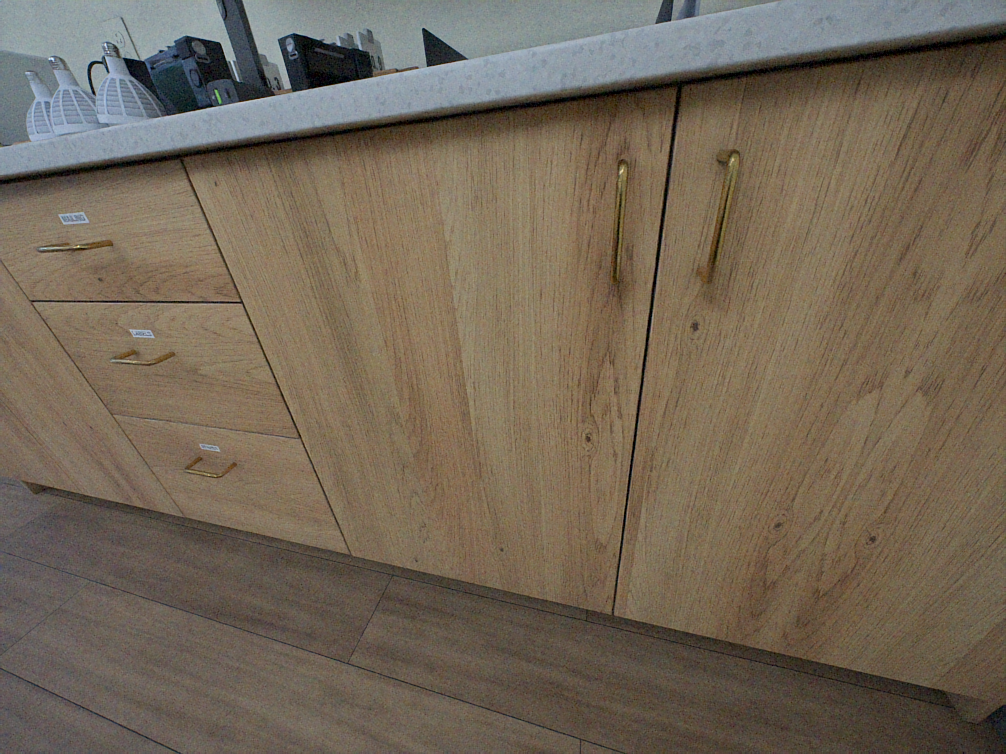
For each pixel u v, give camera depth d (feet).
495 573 2.250
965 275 0.978
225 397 2.115
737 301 1.156
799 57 0.814
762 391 1.272
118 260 1.805
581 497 1.747
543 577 2.138
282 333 1.749
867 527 1.419
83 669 2.433
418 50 2.462
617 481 1.640
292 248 1.502
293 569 2.940
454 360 1.557
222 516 2.877
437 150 1.176
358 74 1.542
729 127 0.960
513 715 2.041
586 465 1.643
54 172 1.655
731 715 1.964
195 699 2.234
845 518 1.426
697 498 1.568
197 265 1.684
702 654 2.212
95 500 3.832
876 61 0.838
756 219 1.040
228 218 1.514
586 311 1.301
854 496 1.371
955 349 1.064
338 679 2.261
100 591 2.918
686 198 1.061
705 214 1.067
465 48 2.389
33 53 3.225
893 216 0.959
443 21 2.352
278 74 2.085
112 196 1.621
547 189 1.146
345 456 2.083
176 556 3.143
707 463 1.471
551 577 2.118
